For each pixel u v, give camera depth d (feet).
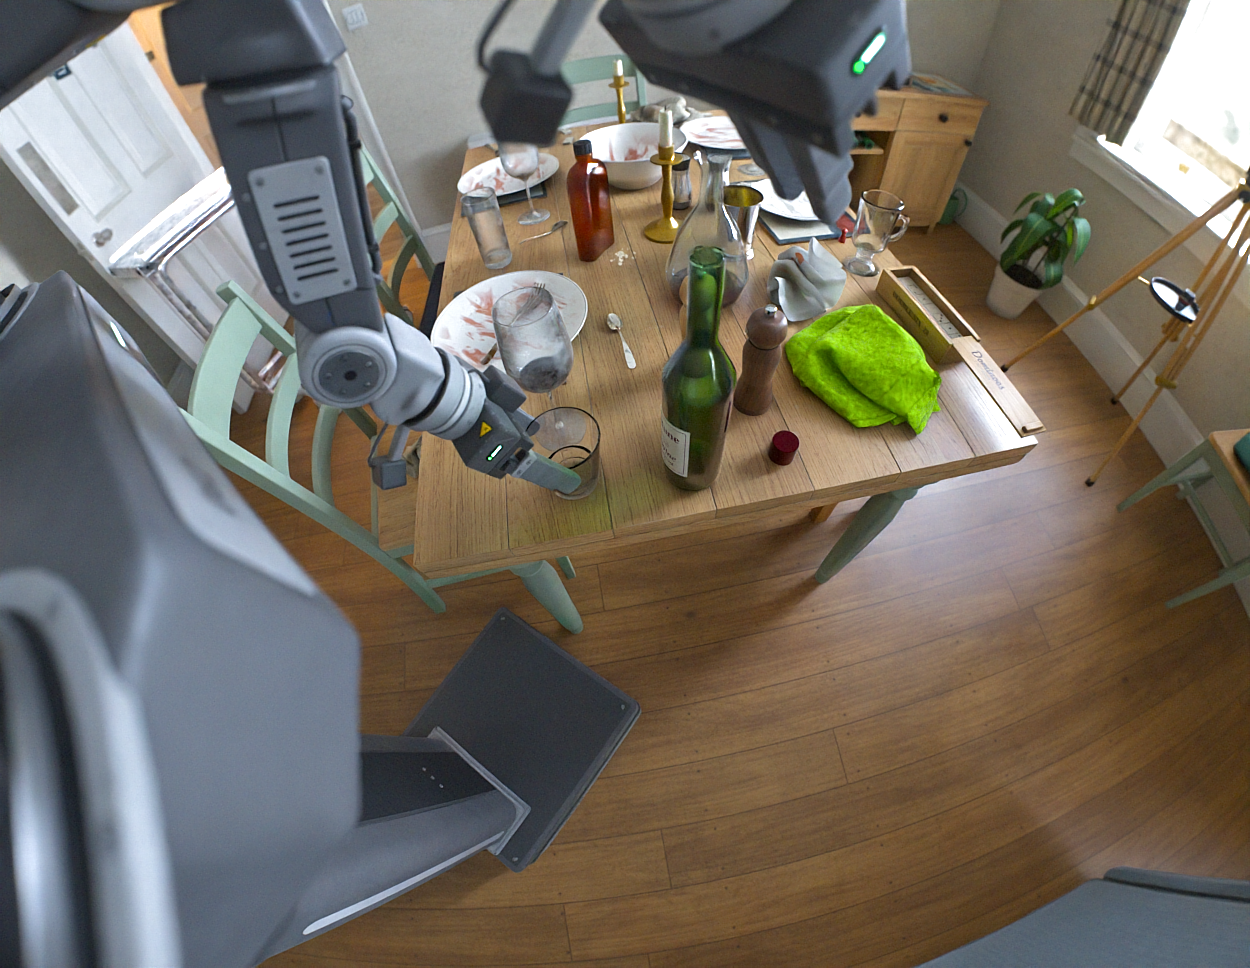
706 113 3.933
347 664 0.404
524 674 3.156
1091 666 3.301
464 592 4.358
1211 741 2.645
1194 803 2.430
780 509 1.890
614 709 2.988
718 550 4.337
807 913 2.768
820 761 3.332
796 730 3.478
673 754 3.493
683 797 3.319
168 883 0.175
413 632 4.195
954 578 3.930
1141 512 3.950
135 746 0.166
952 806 2.987
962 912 2.557
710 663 3.831
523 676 3.150
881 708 3.469
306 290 0.712
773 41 0.349
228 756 0.238
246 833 0.232
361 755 1.851
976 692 3.401
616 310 2.432
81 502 0.245
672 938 2.787
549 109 0.406
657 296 2.464
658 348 2.254
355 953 2.776
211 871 0.205
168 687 0.209
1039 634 3.542
